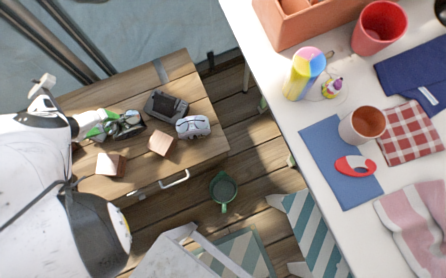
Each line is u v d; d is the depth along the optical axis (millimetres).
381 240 708
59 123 651
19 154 366
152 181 1040
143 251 1414
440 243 694
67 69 1104
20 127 626
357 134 682
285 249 1391
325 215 726
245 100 1554
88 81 1221
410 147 742
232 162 1486
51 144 455
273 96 794
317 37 825
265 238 1404
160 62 1134
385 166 744
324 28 797
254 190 1453
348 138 724
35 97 833
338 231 716
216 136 1065
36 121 628
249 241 1401
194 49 1325
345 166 735
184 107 1048
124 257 349
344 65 805
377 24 791
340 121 755
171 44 1224
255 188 1455
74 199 350
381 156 750
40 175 368
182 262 784
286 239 1400
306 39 813
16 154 364
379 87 788
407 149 743
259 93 1559
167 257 788
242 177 1468
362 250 705
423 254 683
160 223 1438
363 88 789
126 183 1042
